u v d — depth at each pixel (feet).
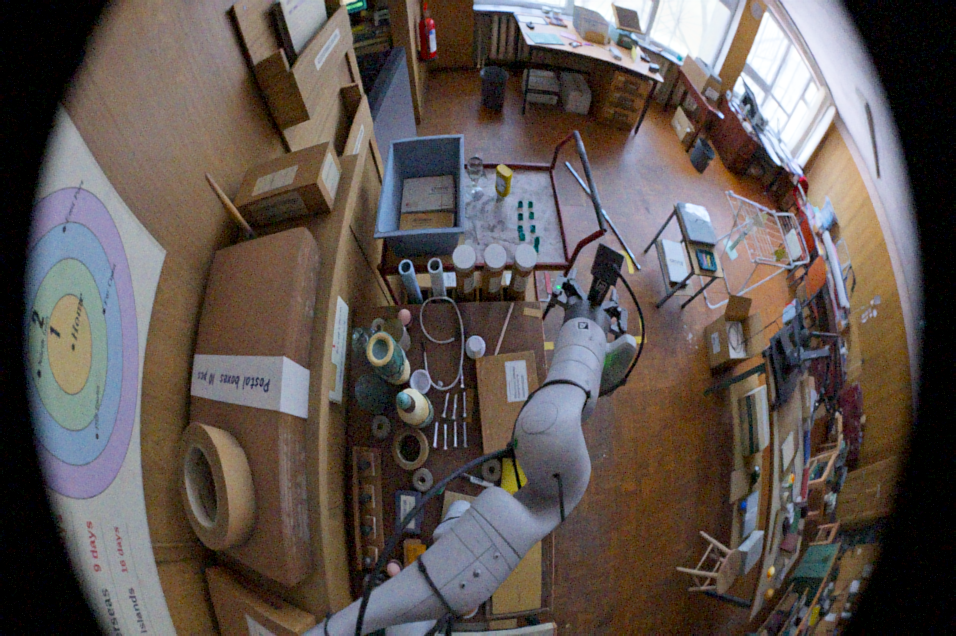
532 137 7.816
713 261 4.708
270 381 0.835
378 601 0.582
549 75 7.958
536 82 7.752
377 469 2.757
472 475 2.801
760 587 1.750
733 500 3.975
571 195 7.156
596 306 1.325
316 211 1.255
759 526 4.080
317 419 0.992
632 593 4.214
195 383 0.807
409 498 2.662
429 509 2.684
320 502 0.897
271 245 1.003
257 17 0.841
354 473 2.648
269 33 1.038
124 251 0.368
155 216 0.567
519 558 0.718
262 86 1.180
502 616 2.215
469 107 8.230
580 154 3.425
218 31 0.586
